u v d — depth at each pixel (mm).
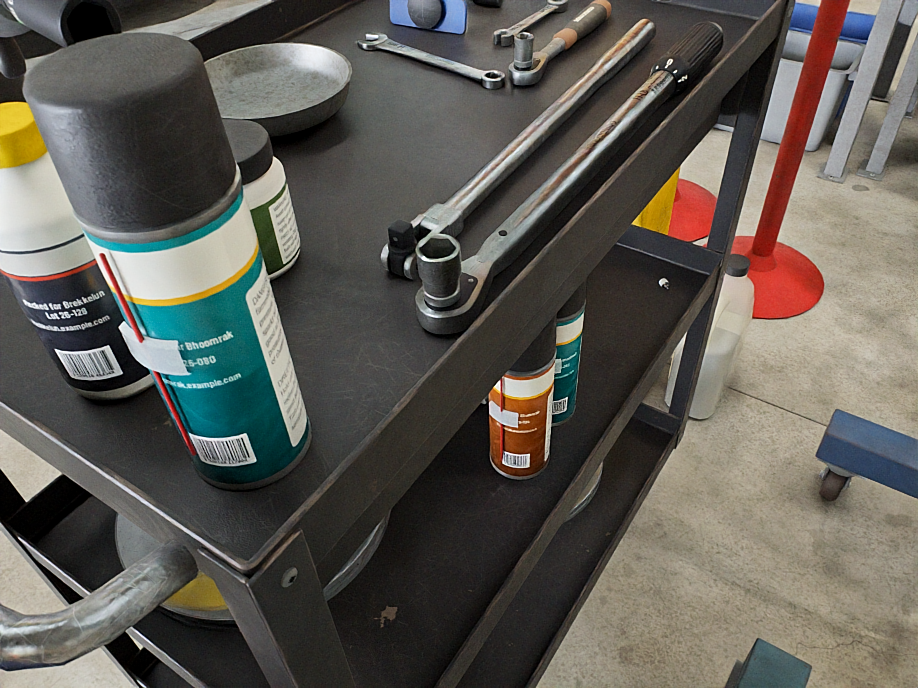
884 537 1275
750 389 1524
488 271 490
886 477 1211
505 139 649
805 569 1239
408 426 396
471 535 765
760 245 1690
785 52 2188
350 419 430
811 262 1778
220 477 391
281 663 377
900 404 1481
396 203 585
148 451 419
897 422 1449
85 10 372
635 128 621
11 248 364
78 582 700
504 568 738
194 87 268
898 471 1190
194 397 346
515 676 1002
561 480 809
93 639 315
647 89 644
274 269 512
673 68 665
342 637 694
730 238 970
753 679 925
